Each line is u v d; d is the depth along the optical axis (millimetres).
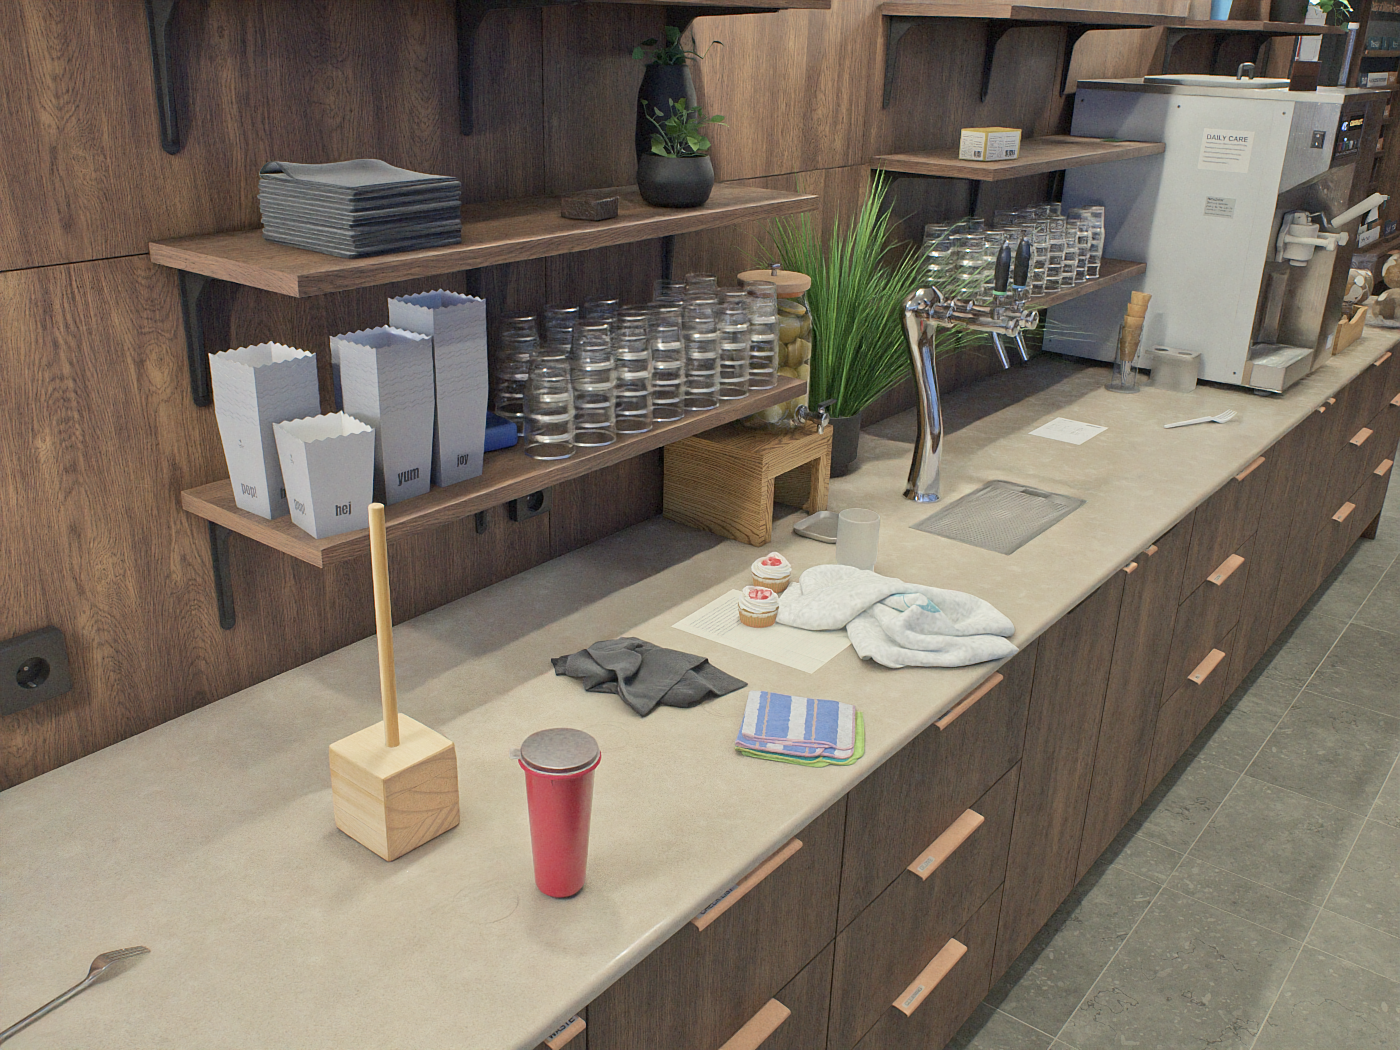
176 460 1590
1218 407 3245
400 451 1567
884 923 1870
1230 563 3022
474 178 1859
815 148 2539
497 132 1872
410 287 1816
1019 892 2371
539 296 2026
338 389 1560
